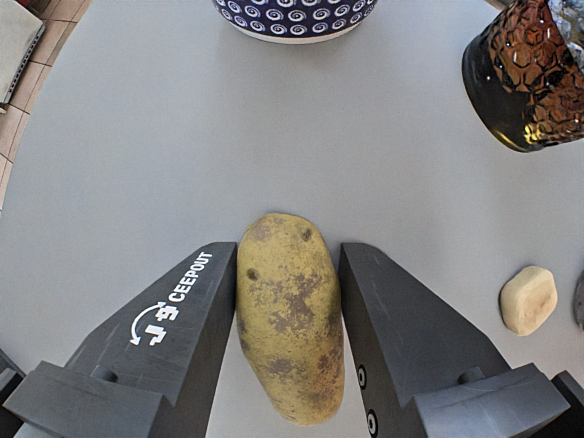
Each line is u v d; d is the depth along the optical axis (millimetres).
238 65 113
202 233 115
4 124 906
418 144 113
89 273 116
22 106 903
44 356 118
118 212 115
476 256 114
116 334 50
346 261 91
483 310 114
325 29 97
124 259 116
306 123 113
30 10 888
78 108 114
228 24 112
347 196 114
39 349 118
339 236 114
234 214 115
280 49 113
